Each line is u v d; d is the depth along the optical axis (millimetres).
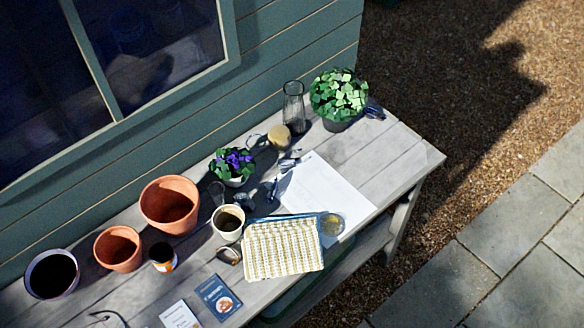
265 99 1667
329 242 1468
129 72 2831
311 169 1614
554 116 2875
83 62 2459
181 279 1407
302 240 1426
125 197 1508
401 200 1883
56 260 1376
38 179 1218
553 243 2421
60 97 2329
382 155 1646
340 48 1776
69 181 1307
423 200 2568
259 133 1700
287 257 1391
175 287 1407
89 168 1326
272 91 1665
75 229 1449
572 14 3401
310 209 1531
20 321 1337
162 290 1389
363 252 2054
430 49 3190
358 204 1540
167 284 1399
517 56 3154
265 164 1627
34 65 2098
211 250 1456
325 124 1671
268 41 1479
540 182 2620
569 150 2736
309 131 1704
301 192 1565
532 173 2653
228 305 1362
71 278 1347
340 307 2251
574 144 2759
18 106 2301
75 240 1482
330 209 1530
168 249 1372
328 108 1532
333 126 1653
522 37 3251
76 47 2495
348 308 2254
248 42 1423
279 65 1596
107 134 1277
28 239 1344
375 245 2071
